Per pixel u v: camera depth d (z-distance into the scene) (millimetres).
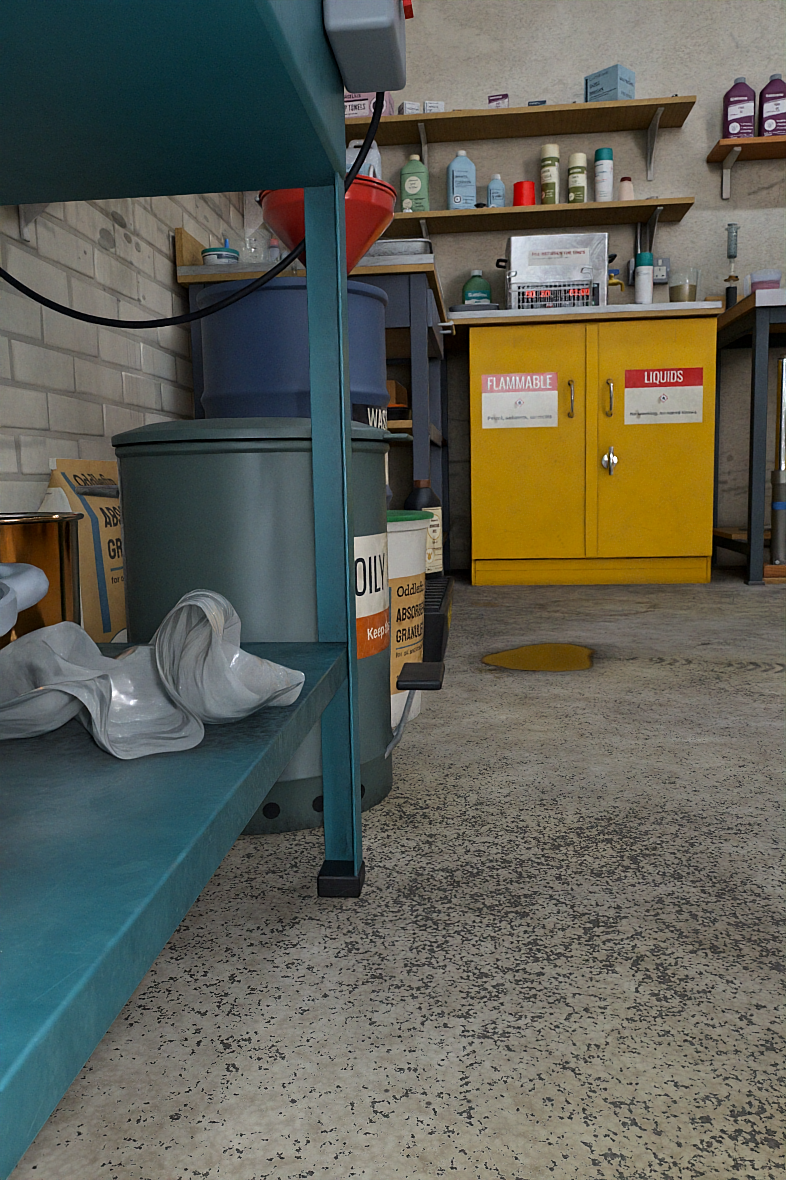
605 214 3196
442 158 3366
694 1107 510
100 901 303
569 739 1224
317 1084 537
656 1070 542
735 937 695
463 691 1512
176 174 700
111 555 1294
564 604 2500
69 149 643
